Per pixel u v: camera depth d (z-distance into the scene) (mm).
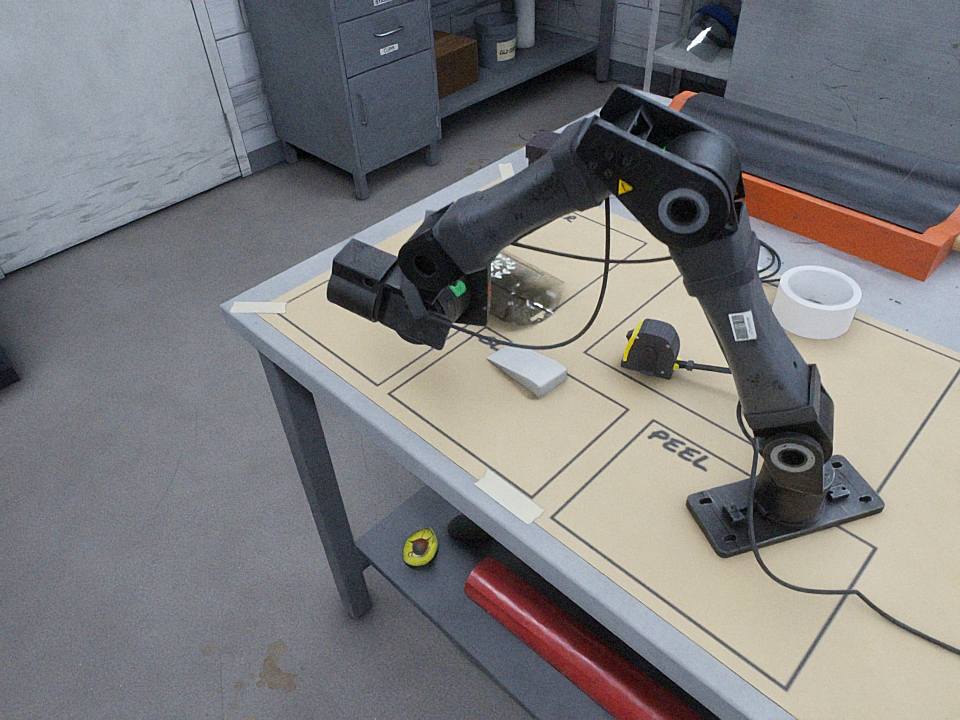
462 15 3826
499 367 907
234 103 3113
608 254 629
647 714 1151
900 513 721
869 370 878
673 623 643
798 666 609
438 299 726
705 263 555
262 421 2107
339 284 731
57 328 2491
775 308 956
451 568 1462
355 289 728
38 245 2789
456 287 772
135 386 2247
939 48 2044
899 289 1000
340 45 2645
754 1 2339
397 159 3374
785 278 947
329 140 3012
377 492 1892
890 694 589
